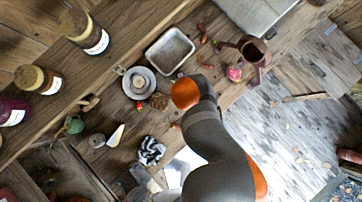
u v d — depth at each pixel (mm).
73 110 976
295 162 1829
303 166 1829
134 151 1034
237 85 1033
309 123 1851
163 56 1055
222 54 1046
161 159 1026
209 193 402
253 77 1031
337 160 1818
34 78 437
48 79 471
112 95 1058
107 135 1047
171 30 1017
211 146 531
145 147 1012
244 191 416
